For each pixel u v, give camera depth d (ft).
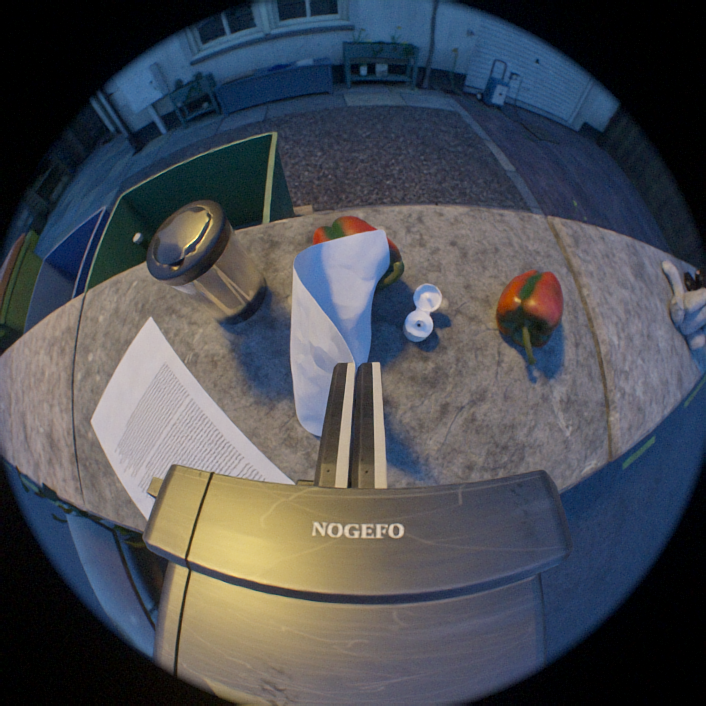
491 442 0.790
